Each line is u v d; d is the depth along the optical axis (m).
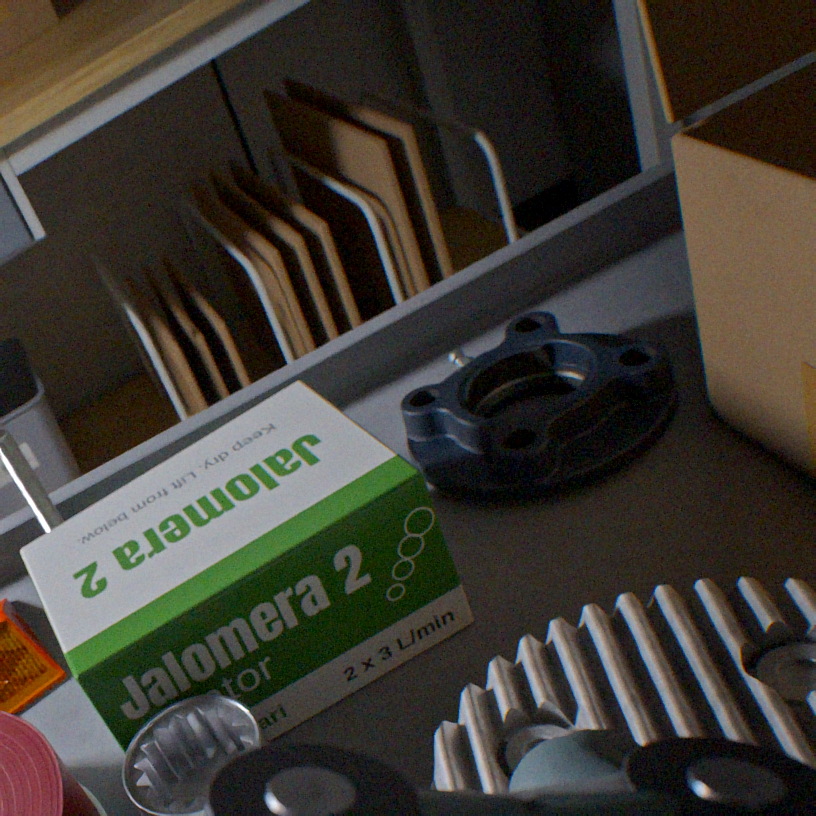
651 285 0.452
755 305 0.319
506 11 1.936
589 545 0.362
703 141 0.310
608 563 0.352
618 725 0.273
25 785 0.352
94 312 2.136
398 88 1.983
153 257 2.092
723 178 0.305
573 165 2.086
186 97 1.939
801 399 0.319
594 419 0.385
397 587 0.345
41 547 0.401
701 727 0.260
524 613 0.354
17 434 1.687
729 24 0.308
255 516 0.349
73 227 2.038
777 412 0.335
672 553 0.342
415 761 0.331
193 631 0.334
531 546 0.375
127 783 0.317
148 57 1.179
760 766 0.071
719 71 0.313
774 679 0.261
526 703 0.292
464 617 0.358
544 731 0.281
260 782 0.073
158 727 0.330
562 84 1.978
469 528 0.397
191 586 0.338
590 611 0.295
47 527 0.478
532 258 0.479
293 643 0.346
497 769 0.275
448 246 1.952
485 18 1.937
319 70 1.946
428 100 1.932
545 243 0.476
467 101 2.013
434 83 1.915
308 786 0.072
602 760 0.105
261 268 1.589
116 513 0.393
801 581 0.270
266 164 2.025
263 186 1.668
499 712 0.290
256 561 0.331
